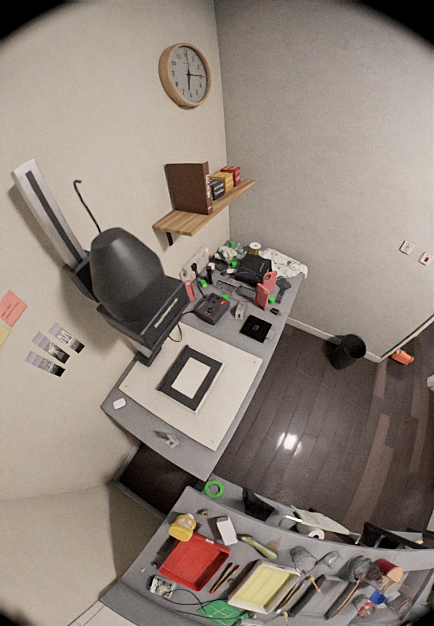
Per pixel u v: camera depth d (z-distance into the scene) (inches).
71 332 23.30
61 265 18.54
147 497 46.94
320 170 29.44
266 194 40.44
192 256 43.48
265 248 54.15
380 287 41.77
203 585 12.75
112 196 20.27
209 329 40.88
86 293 19.30
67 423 26.56
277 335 38.94
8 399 15.82
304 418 57.16
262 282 45.00
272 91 19.73
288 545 16.46
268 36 9.46
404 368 59.96
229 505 39.14
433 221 21.57
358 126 18.11
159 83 13.96
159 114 17.80
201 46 12.04
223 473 50.68
